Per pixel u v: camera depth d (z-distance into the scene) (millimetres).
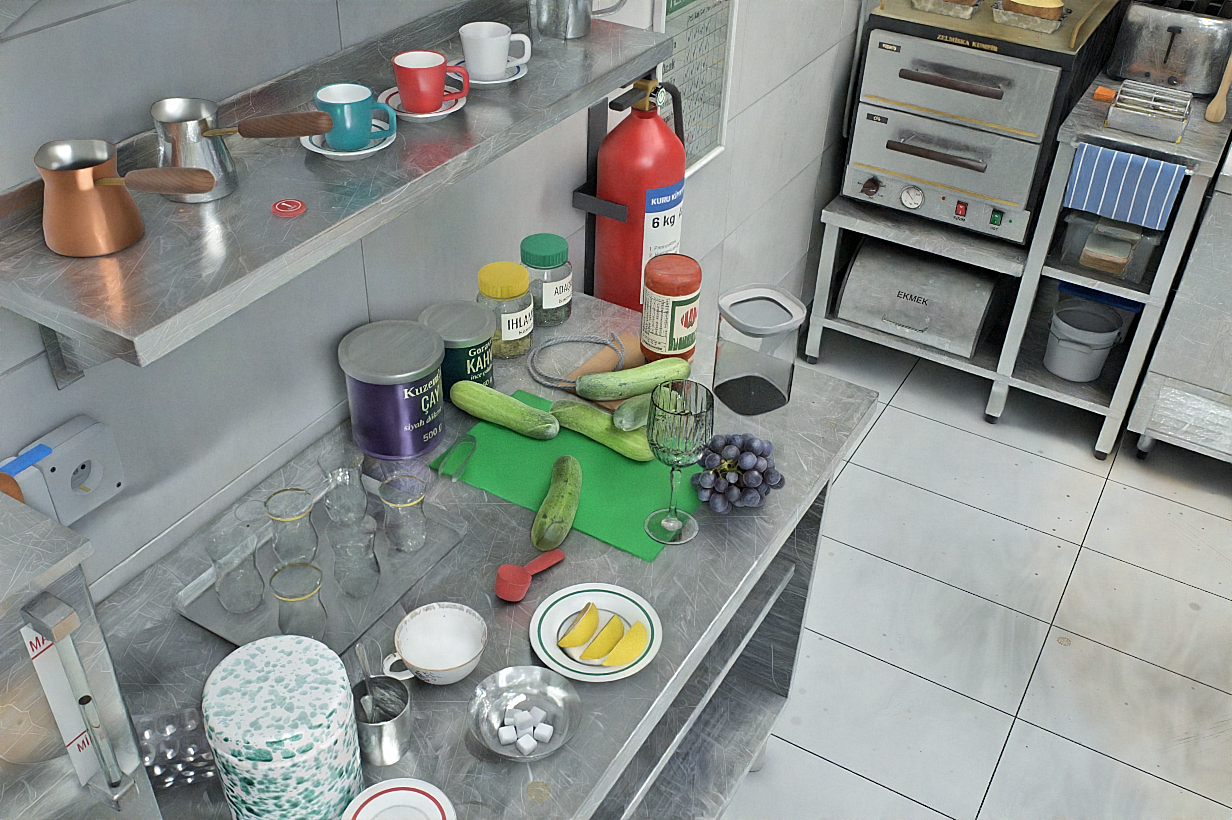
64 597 785
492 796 1127
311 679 1022
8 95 1024
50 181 991
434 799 1047
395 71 1270
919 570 2684
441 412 1557
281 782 997
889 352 3434
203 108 1121
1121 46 2849
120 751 886
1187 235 2640
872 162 2948
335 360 1564
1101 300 3155
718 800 1951
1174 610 2607
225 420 1413
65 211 1001
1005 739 2299
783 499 1505
